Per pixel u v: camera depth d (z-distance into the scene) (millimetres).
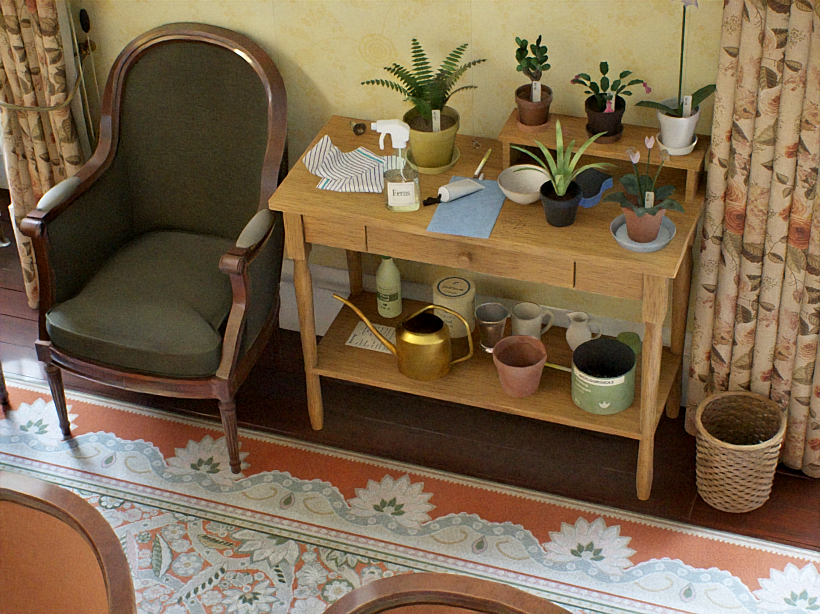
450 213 3961
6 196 5516
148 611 4023
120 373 4240
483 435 4473
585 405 4186
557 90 4095
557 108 4126
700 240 4212
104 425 4571
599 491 4283
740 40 3673
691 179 3911
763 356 4133
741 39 3667
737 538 4121
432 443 4457
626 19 3912
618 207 3952
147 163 4505
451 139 4065
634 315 4429
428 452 4430
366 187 4042
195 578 4102
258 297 4235
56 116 4512
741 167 3846
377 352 4423
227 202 4502
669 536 4138
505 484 4316
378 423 4531
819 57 3598
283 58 4328
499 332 4362
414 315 4262
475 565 4091
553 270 3906
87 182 4394
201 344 4168
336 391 4646
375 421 4539
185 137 4451
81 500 3031
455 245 3964
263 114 4305
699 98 3890
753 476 4111
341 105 4353
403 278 4636
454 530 4189
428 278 4604
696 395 4331
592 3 3918
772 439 4055
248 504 4299
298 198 4048
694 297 4325
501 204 3983
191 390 4215
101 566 2951
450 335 4450
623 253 3805
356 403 4601
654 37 3915
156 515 4283
